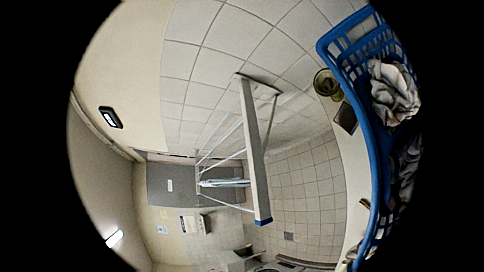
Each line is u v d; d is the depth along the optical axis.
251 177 0.277
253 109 0.361
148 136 0.756
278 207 1.541
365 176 0.221
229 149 1.237
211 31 0.231
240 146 1.180
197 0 0.130
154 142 0.881
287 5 0.160
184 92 0.433
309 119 0.797
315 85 0.334
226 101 0.533
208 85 0.426
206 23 0.204
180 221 1.625
